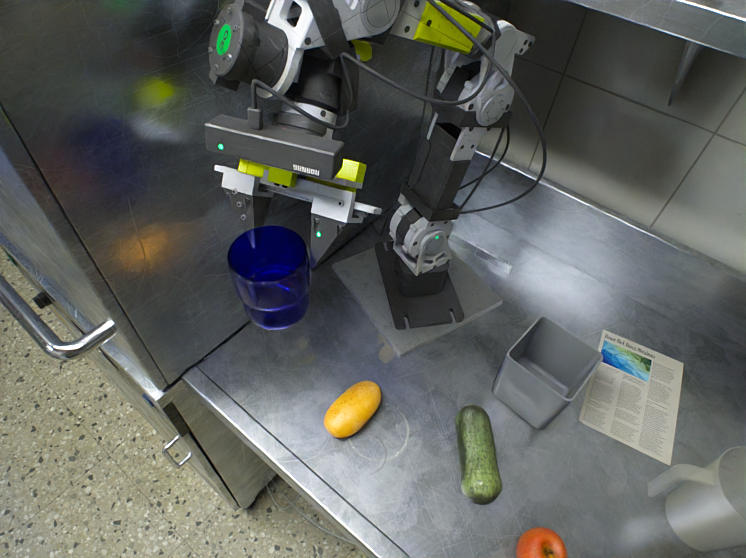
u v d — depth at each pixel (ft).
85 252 1.623
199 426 2.866
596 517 2.129
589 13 2.272
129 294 1.883
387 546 1.984
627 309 2.937
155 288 1.981
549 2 2.356
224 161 1.917
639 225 2.711
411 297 2.796
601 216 2.797
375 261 3.010
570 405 2.488
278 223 2.436
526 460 2.284
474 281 2.950
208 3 1.499
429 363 2.605
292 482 2.164
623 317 2.894
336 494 2.109
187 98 1.625
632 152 2.539
